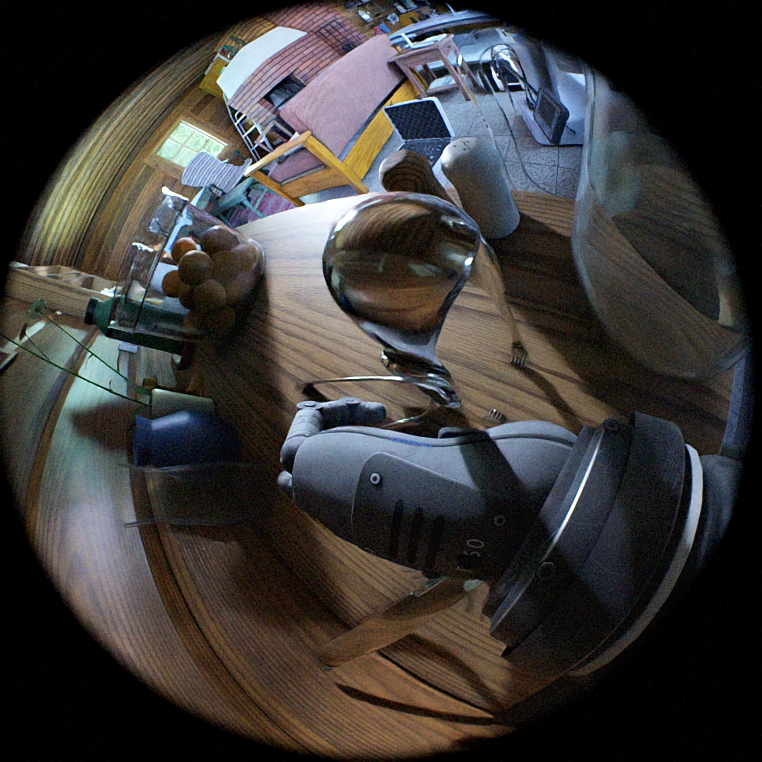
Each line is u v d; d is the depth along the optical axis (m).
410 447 0.066
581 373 0.124
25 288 0.269
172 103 1.502
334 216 0.284
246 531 0.265
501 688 0.085
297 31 0.942
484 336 0.164
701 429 0.065
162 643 0.075
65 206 0.751
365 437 0.072
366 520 0.061
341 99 0.988
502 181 0.122
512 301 0.156
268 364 0.300
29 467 0.093
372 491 0.061
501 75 0.503
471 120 1.116
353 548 0.192
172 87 1.041
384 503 0.059
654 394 0.093
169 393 0.320
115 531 0.141
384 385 0.203
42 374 0.210
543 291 0.144
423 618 0.112
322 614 0.190
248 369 0.328
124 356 0.527
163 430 0.237
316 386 0.245
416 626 0.111
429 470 0.057
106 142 0.757
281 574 0.225
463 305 0.176
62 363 0.287
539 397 0.138
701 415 0.066
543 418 0.135
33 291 0.311
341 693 0.101
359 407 0.141
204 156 2.352
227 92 1.545
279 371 0.284
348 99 1.019
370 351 0.216
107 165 1.136
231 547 0.228
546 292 0.142
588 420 0.118
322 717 0.071
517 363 0.148
